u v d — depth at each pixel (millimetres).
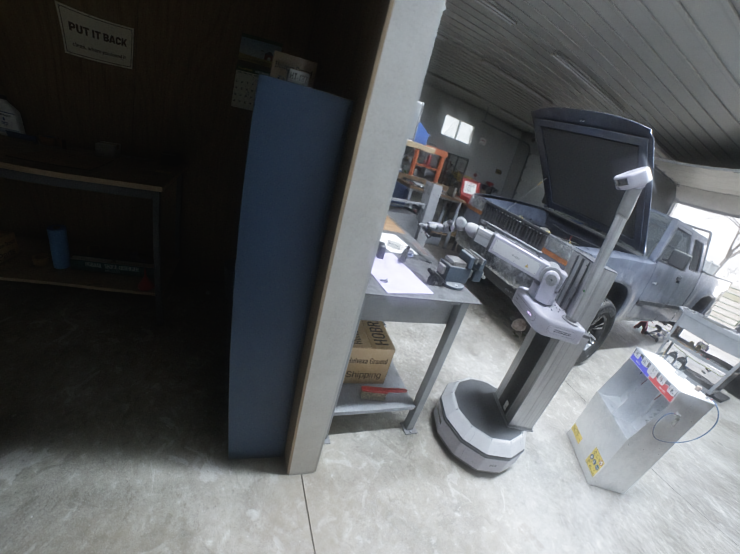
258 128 790
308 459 1348
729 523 1719
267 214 904
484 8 3694
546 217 4333
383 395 1698
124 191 1510
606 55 3636
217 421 1488
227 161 2210
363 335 1758
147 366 1612
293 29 1944
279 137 818
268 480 1312
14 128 1564
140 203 2114
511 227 3139
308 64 1246
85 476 1019
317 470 1433
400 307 1410
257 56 1951
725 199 5758
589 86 4680
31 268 1612
